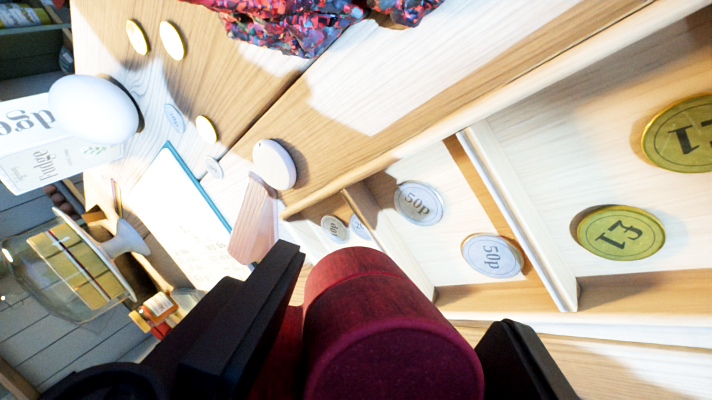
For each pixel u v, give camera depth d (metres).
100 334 1.422
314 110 0.173
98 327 1.423
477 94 0.119
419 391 0.056
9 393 1.221
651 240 0.104
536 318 0.133
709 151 0.084
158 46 0.230
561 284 0.119
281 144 0.207
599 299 0.121
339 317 0.059
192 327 0.051
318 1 0.108
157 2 0.203
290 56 0.162
